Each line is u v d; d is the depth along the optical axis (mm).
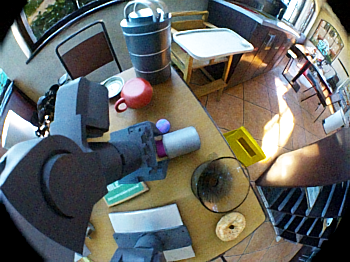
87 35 498
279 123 1154
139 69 320
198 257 177
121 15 517
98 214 217
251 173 933
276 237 558
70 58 435
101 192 63
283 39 716
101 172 72
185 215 238
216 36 565
